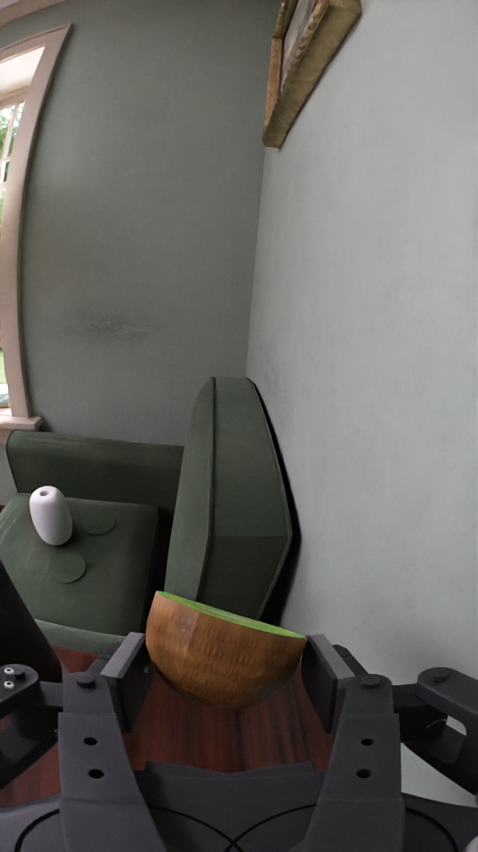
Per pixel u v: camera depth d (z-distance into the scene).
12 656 0.105
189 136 0.718
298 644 0.084
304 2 0.201
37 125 0.592
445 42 0.061
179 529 0.419
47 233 0.785
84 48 0.469
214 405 0.612
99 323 0.932
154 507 0.989
